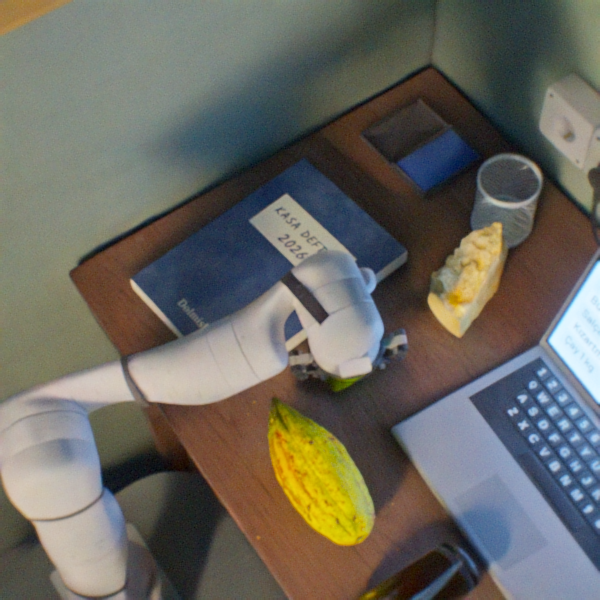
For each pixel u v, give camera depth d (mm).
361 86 1651
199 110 1474
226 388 1071
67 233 1495
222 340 1061
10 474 1064
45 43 1238
